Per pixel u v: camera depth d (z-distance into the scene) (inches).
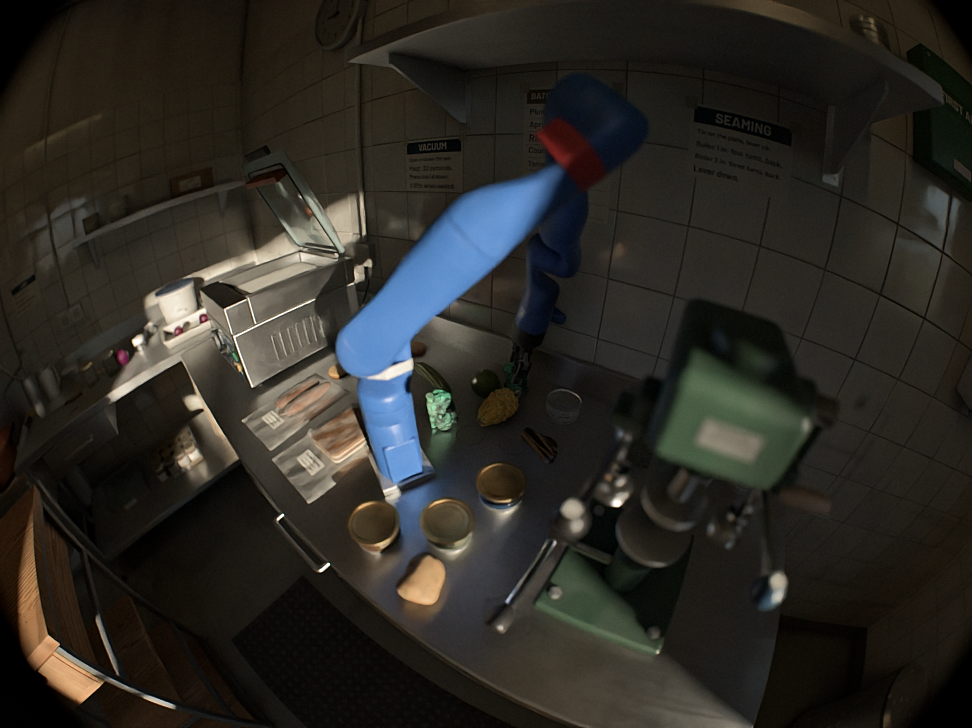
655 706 10.39
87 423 25.21
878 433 17.92
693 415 8.56
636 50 16.44
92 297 34.61
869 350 17.07
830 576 24.42
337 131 38.18
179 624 23.91
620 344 31.06
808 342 20.66
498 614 13.86
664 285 26.41
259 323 31.32
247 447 26.01
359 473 25.24
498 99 26.23
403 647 36.42
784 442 7.16
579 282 30.68
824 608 25.80
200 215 53.08
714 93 17.09
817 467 23.13
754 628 12.97
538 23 14.37
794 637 28.73
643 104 20.49
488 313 38.13
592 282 29.98
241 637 30.90
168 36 24.73
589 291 30.52
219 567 40.47
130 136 30.58
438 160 32.47
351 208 43.05
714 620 14.36
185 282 49.02
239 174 57.50
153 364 36.13
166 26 22.53
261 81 42.63
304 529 20.17
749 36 9.13
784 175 16.93
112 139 27.00
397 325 16.87
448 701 29.61
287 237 56.63
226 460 53.41
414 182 35.36
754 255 21.05
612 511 21.63
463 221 14.10
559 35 16.04
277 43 36.40
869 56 4.18
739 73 14.64
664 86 18.87
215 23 32.13
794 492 10.42
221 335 32.47
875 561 19.36
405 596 16.13
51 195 18.28
